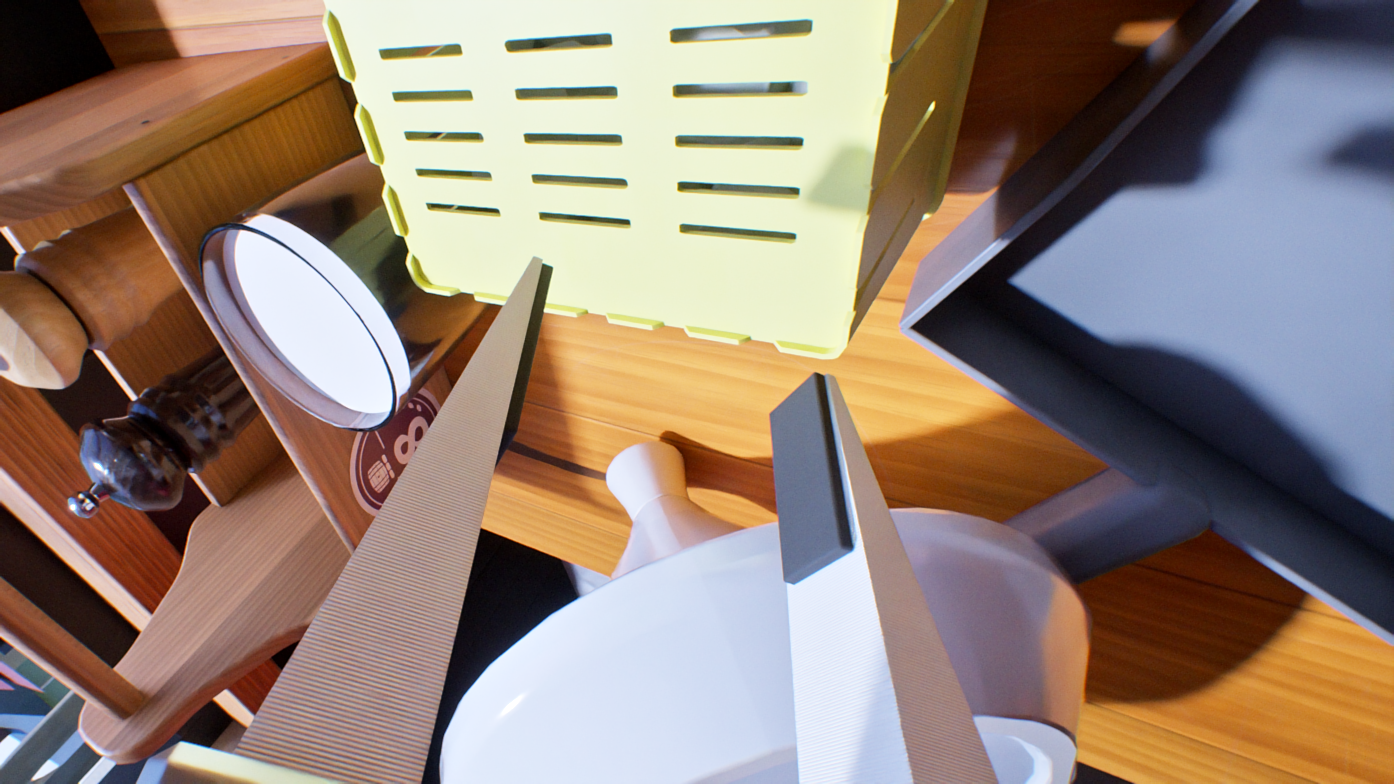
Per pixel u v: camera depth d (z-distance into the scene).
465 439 0.074
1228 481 0.188
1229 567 0.219
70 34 0.396
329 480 0.320
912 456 0.255
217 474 0.424
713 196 0.129
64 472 0.422
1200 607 0.234
